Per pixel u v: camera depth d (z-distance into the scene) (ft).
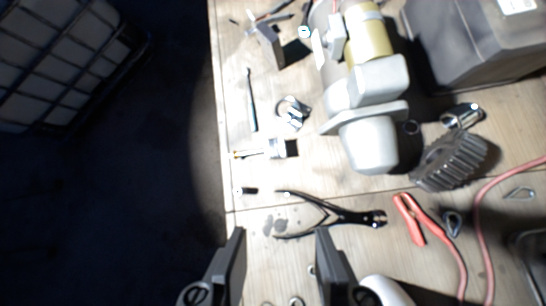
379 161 0.936
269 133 1.486
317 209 1.325
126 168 5.087
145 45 5.308
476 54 0.924
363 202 1.288
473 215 1.164
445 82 1.168
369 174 1.003
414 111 1.350
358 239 1.250
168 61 5.557
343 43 0.864
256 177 1.435
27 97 4.147
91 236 4.863
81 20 4.102
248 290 1.294
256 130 1.489
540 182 1.158
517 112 1.249
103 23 4.410
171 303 4.245
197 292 0.246
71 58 4.333
